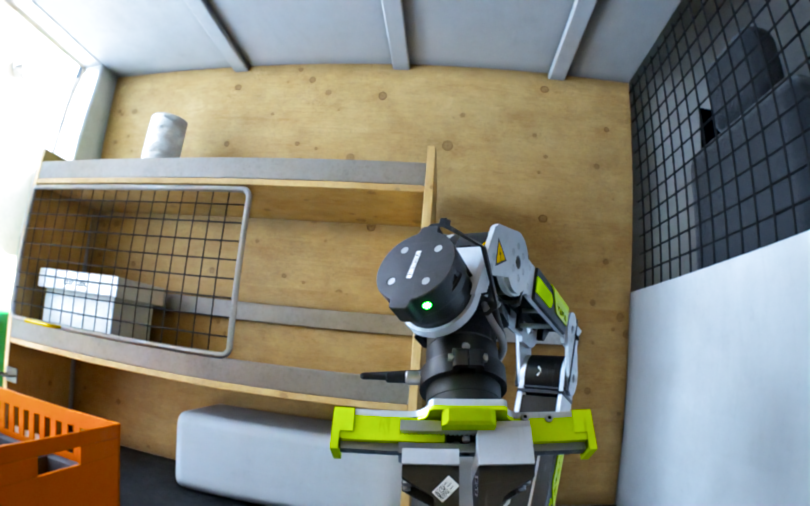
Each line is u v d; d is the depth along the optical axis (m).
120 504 0.791
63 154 1.231
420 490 0.303
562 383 0.548
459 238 0.420
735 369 0.681
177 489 0.966
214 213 1.264
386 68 1.312
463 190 1.271
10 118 2.201
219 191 0.980
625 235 1.234
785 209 0.590
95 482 0.665
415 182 0.973
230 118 1.332
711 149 0.965
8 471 0.462
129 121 1.358
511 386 1.198
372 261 1.271
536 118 1.274
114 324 1.028
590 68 1.225
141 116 1.356
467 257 0.370
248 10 1.074
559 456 0.518
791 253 0.558
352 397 0.894
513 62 1.250
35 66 2.328
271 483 0.960
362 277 1.270
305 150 1.308
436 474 0.284
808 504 0.432
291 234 1.291
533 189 1.259
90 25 1.074
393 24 1.101
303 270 1.281
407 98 1.301
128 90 1.369
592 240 1.239
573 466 1.144
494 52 1.213
